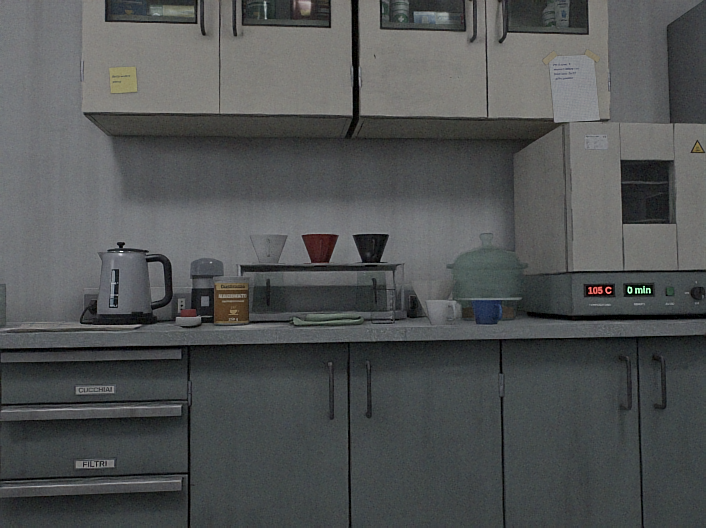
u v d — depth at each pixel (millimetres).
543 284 2102
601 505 1795
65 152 2284
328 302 2289
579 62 2160
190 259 2309
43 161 2275
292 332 1687
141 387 1691
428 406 1761
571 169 1905
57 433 1666
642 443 1814
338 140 2378
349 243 2366
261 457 1712
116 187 2295
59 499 1659
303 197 2357
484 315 1779
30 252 2257
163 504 1683
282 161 2355
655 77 2508
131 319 1938
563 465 1789
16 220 2258
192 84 2036
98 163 2293
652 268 1915
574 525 1785
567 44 2161
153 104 2022
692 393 1834
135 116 2046
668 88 2511
